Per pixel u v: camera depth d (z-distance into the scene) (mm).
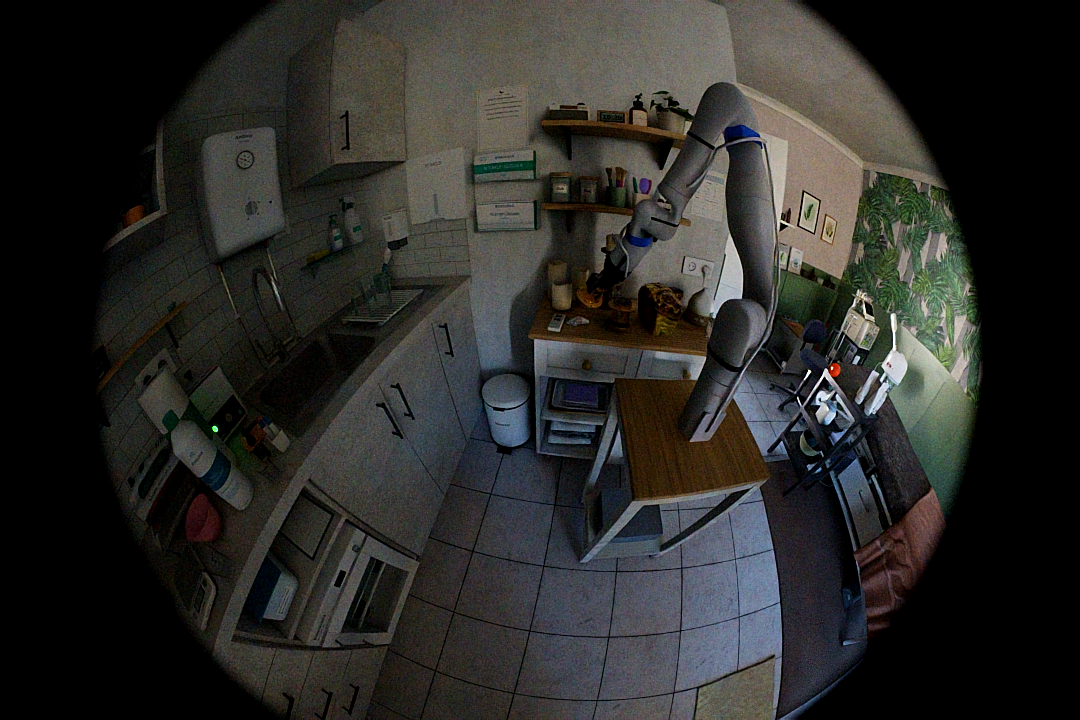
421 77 584
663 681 340
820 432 779
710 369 425
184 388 217
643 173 766
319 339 771
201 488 194
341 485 480
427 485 929
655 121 619
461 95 652
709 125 249
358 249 998
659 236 481
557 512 1123
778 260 290
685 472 443
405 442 789
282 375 602
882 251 716
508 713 283
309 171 513
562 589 798
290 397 633
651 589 742
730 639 404
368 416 607
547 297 1055
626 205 860
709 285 963
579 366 904
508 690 386
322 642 201
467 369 1299
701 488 406
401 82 573
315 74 264
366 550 497
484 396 1278
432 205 885
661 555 873
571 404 1162
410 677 367
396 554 632
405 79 583
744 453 451
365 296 1060
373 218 1040
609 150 740
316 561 349
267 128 249
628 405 609
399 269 1193
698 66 396
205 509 153
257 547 184
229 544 147
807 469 845
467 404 1333
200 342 321
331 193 763
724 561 756
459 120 729
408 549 740
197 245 243
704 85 448
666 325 787
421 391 886
